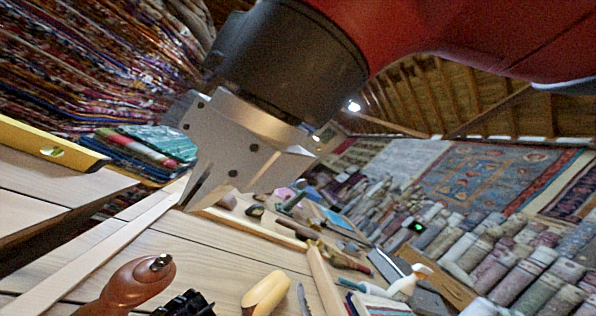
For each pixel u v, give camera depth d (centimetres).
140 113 108.9
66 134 80.0
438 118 438.1
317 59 7.6
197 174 13.2
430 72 381.2
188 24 100.6
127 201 79.8
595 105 236.6
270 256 50.4
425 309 69.8
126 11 74.7
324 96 8.8
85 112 79.2
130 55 78.7
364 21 7.2
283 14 7.0
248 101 9.6
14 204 23.9
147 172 81.5
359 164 641.0
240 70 7.8
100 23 72.8
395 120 590.6
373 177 497.6
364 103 659.6
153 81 96.0
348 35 7.4
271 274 39.3
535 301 144.2
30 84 70.0
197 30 101.0
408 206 306.4
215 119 10.9
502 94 308.5
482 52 8.1
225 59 8.5
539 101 277.4
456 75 344.9
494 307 67.5
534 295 146.5
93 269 21.7
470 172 333.4
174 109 308.5
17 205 24.0
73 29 70.7
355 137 867.2
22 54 68.2
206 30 97.6
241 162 9.3
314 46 7.3
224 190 13.2
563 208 220.3
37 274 21.4
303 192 93.5
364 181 467.5
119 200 78.7
